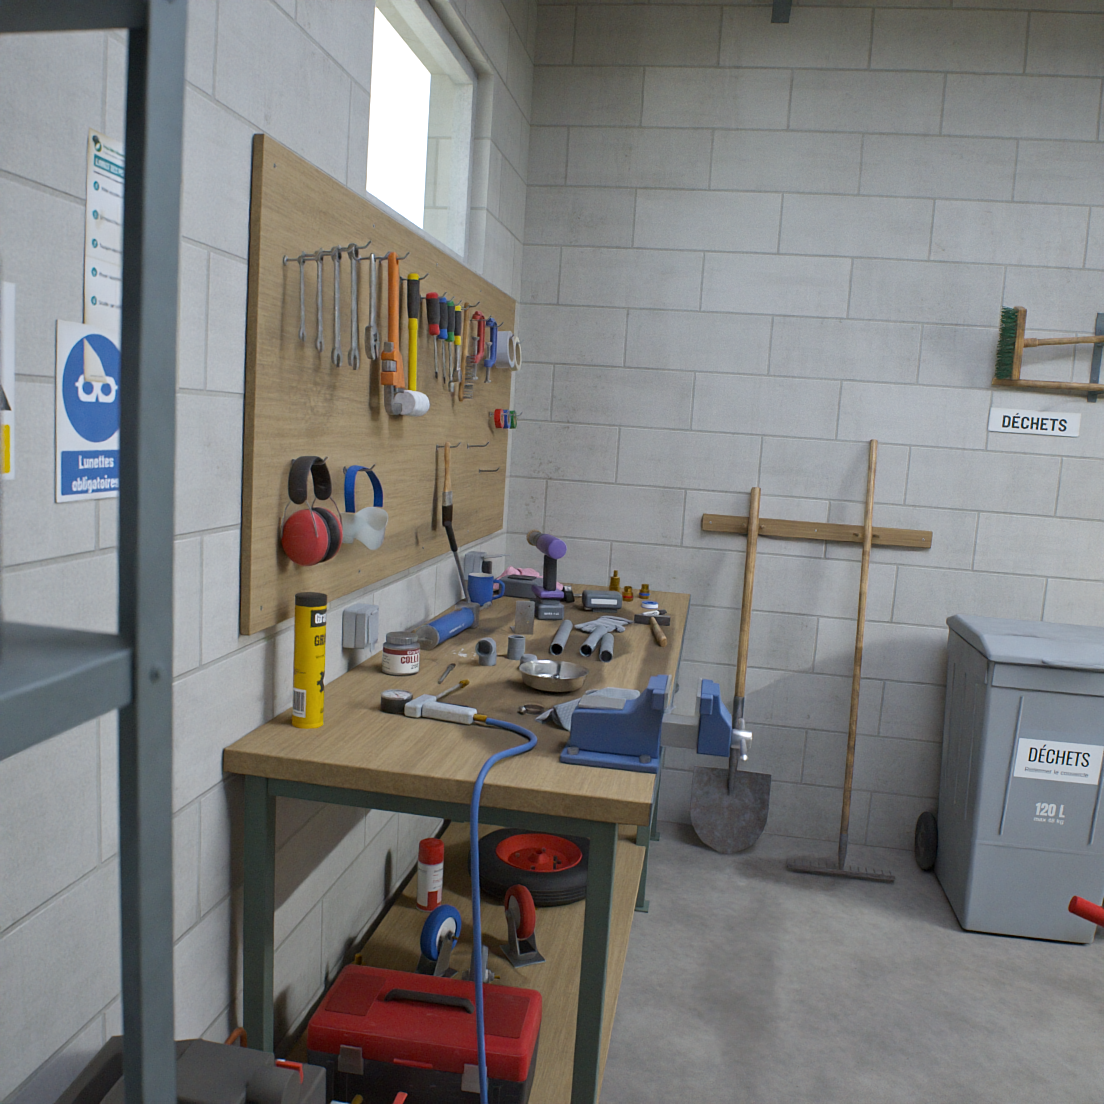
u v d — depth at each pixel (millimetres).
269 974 1646
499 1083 1644
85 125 1100
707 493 3471
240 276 1493
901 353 3306
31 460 1065
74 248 1103
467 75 2776
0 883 1065
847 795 3252
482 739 1698
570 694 2022
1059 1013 2500
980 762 2821
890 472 3359
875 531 3370
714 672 3544
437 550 2644
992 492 3310
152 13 471
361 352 1968
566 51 3368
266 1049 1655
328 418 1831
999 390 3267
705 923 2892
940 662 3407
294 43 1594
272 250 1546
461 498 2849
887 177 3245
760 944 2787
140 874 529
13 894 1088
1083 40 3091
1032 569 3318
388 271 2009
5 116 974
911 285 3274
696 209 3361
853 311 3316
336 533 1714
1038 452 3270
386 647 2077
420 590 2590
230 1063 1161
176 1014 1477
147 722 525
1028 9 3107
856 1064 2253
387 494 2201
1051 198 3167
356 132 1890
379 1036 1666
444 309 2365
